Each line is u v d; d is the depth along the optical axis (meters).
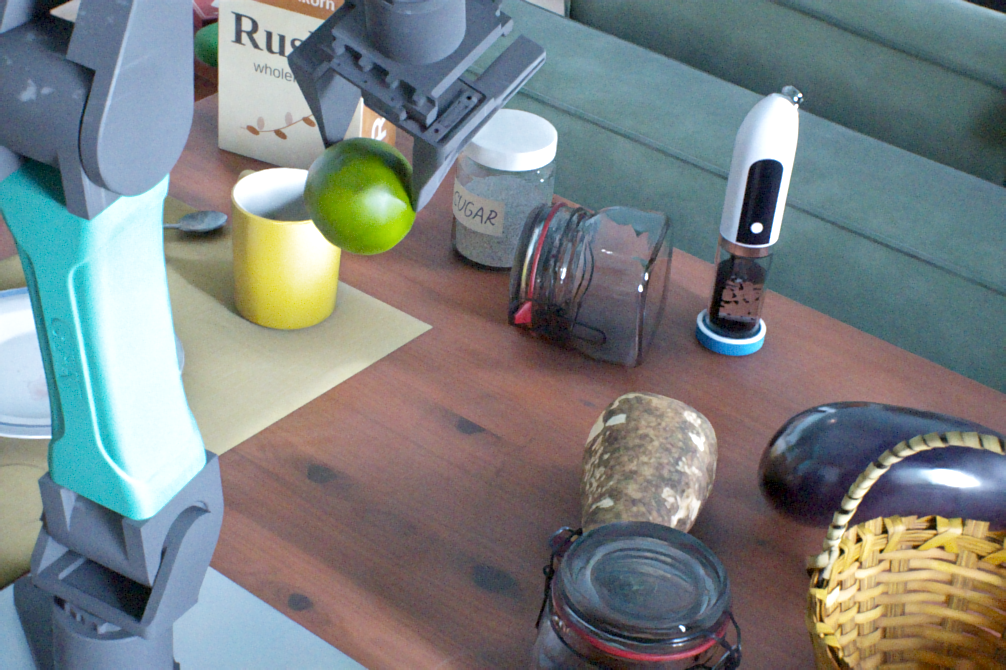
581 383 1.374
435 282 1.469
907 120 1.688
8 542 1.173
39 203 0.850
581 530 1.089
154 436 0.955
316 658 1.102
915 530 1.100
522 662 1.130
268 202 1.406
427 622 1.151
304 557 1.190
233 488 1.240
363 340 1.389
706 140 1.616
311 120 1.559
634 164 1.634
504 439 1.310
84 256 0.857
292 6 1.513
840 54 1.698
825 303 1.566
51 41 0.818
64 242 0.857
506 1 1.809
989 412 1.391
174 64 0.826
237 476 1.250
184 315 1.395
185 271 1.444
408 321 1.415
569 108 1.666
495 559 1.205
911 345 1.532
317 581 1.173
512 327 1.427
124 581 1.026
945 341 1.511
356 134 1.548
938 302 1.504
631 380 1.383
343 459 1.275
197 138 1.622
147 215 0.877
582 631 1.033
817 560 1.043
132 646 1.008
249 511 1.222
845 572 1.084
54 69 0.809
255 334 1.383
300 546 1.198
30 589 1.114
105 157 0.806
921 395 1.402
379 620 1.149
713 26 1.768
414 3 1.059
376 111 1.113
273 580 1.170
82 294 0.877
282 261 1.352
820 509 1.220
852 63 1.694
